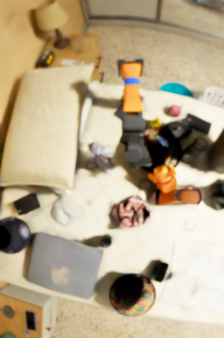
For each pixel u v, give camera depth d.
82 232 1.019
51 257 0.964
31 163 0.753
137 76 0.481
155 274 0.938
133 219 0.936
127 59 1.338
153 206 0.963
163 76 1.335
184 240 0.969
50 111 0.701
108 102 0.907
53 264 0.969
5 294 1.204
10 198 1.037
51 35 0.904
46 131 0.717
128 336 1.696
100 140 0.943
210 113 0.852
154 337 1.671
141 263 1.009
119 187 0.968
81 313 1.710
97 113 0.922
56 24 0.647
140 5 0.930
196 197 0.860
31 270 0.990
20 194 1.027
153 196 0.913
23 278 1.095
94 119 0.929
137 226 0.914
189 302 0.989
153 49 1.288
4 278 1.115
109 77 1.388
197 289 0.962
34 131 0.718
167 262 0.934
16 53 0.715
